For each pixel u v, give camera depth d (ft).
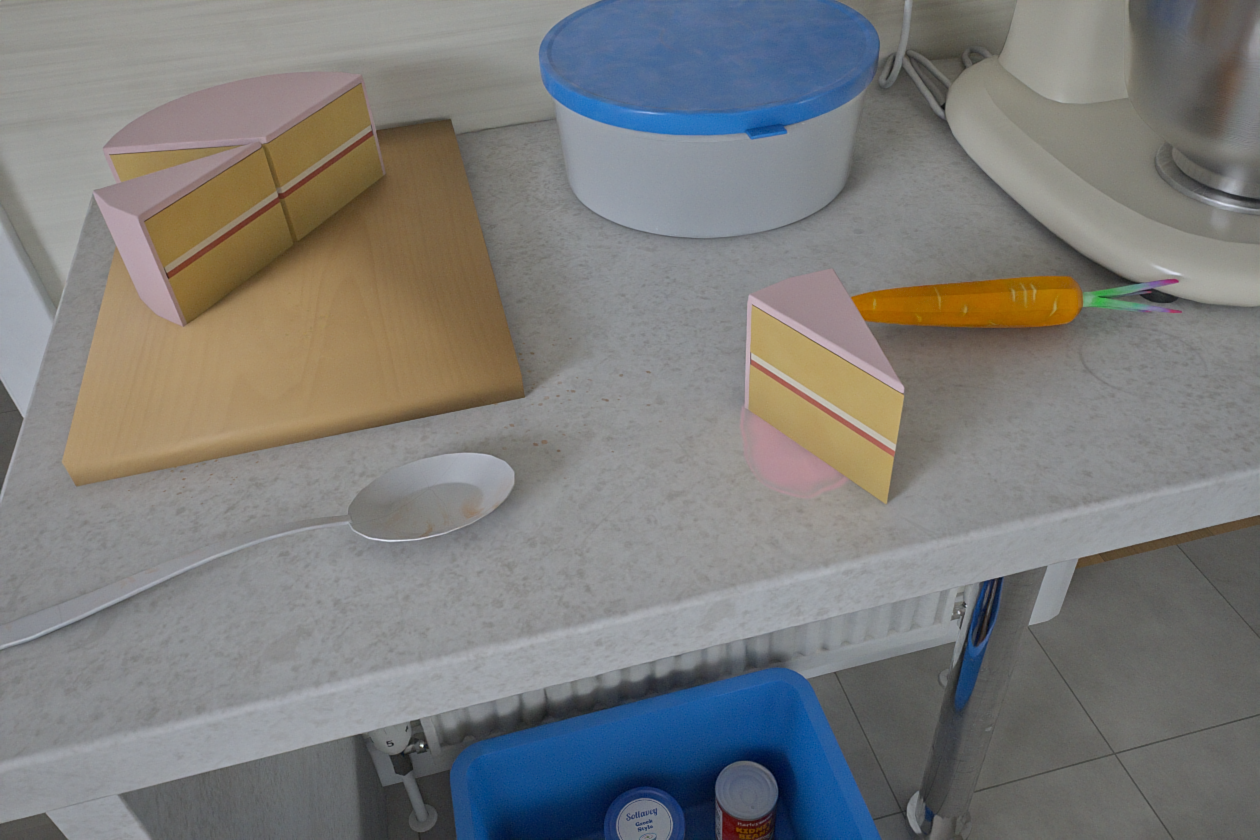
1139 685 4.749
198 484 1.767
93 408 1.844
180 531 1.685
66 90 2.458
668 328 2.042
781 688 4.039
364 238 2.246
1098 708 4.669
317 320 2.019
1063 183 2.176
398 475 1.707
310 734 1.494
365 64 2.590
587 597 1.540
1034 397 1.833
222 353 1.951
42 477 1.800
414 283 2.102
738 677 4.035
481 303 2.036
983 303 1.918
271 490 1.747
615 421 1.838
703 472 1.729
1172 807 4.308
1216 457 1.698
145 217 1.879
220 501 1.733
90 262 2.337
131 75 2.472
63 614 1.540
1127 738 4.552
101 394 1.873
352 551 1.633
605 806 4.227
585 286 2.169
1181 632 4.958
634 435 1.808
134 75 2.473
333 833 3.311
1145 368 1.878
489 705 3.987
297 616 1.540
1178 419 1.771
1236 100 1.813
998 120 2.398
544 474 1.744
